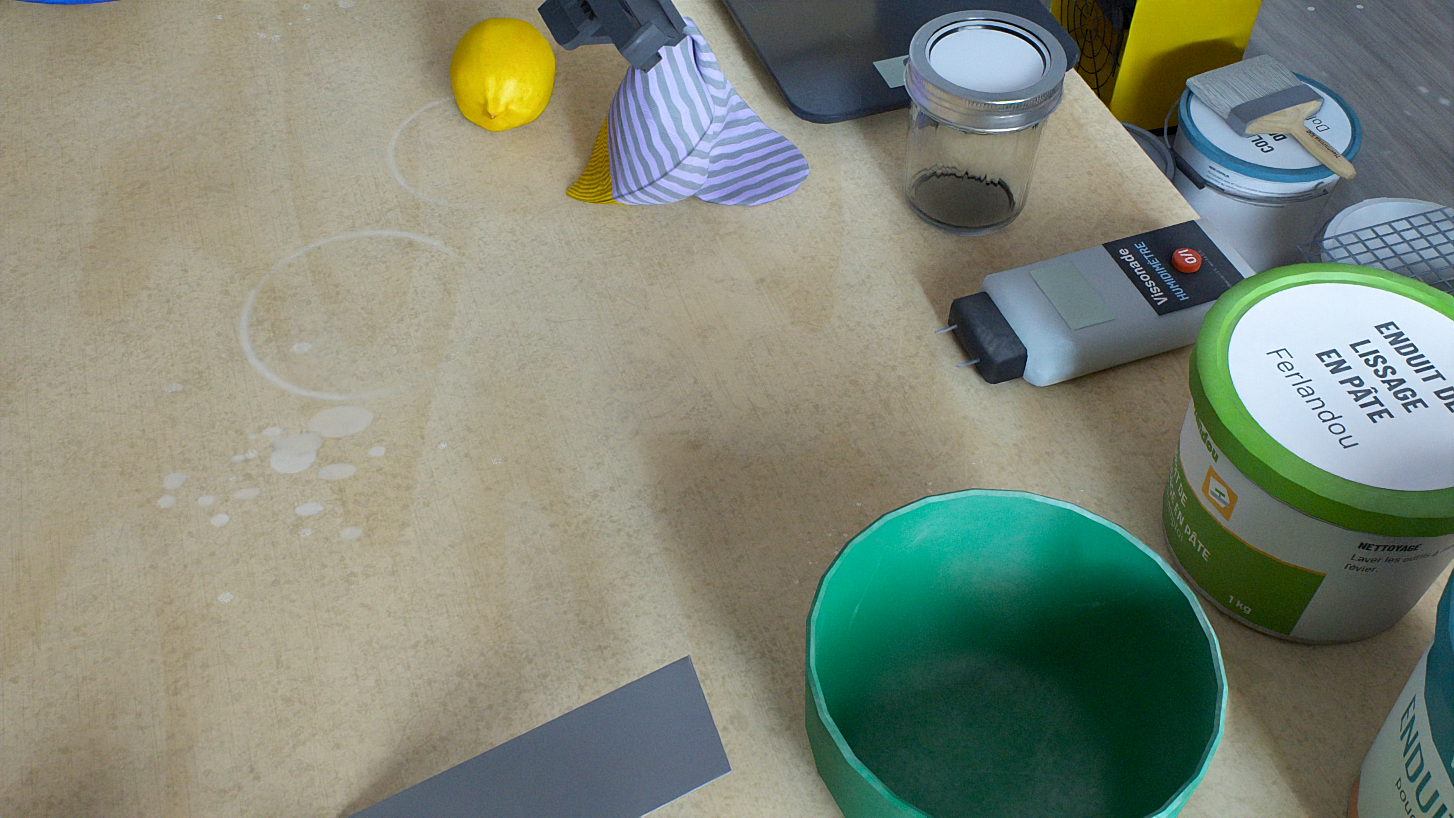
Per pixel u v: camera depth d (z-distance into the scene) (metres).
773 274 0.690
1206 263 0.661
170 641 0.552
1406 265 1.558
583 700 0.537
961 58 0.665
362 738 0.526
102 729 0.527
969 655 0.539
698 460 0.614
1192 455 0.543
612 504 0.598
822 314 0.673
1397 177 1.955
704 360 0.652
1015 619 0.530
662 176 0.674
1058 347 0.627
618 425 0.626
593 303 0.675
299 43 0.808
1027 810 0.505
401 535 0.586
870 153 0.751
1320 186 1.698
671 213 0.718
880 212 0.720
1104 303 0.643
